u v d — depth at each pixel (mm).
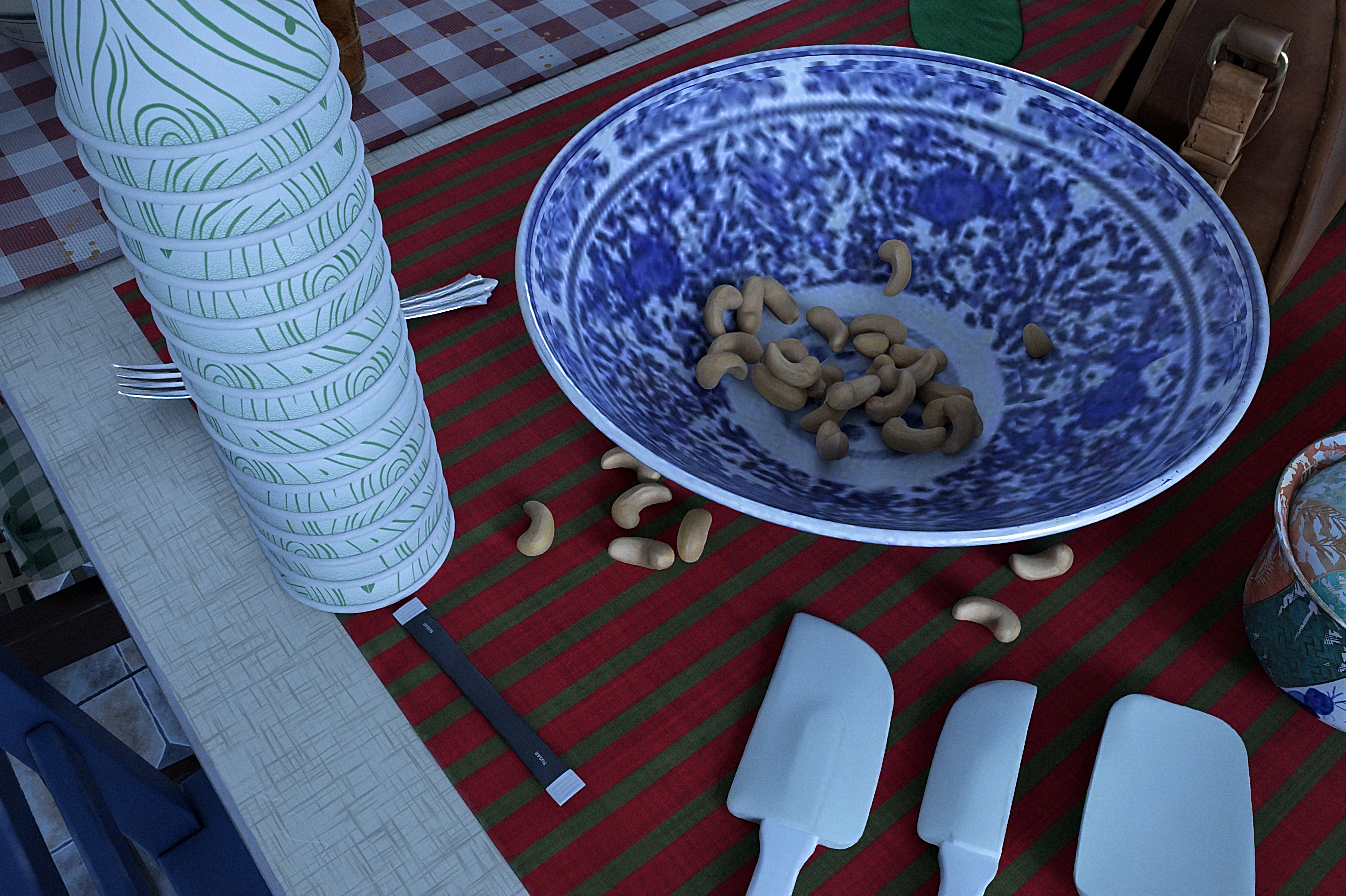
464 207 651
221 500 518
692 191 555
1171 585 487
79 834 544
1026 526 376
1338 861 409
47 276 608
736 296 537
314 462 409
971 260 563
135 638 471
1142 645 468
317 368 378
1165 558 496
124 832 681
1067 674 459
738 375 516
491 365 571
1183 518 510
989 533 374
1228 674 459
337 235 353
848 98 571
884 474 498
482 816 421
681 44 766
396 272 615
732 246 564
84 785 564
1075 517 378
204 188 316
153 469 529
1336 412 551
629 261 526
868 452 509
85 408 554
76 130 310
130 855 572
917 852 413
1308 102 499
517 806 424
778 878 399
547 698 453
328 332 370
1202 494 519
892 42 766
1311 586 401
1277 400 556
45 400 557
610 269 514
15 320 594
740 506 382
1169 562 494
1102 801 408
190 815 717
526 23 779
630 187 534
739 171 566
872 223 577
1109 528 506
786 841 408
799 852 404
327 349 376
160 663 463
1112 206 526
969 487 478
